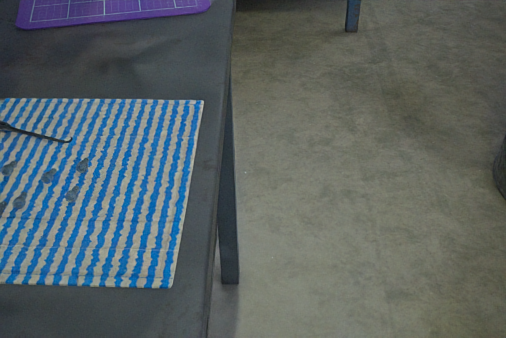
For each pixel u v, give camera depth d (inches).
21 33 29.54
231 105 42.29
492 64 88.26
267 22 100.30
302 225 62.11
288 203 64.80
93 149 21.73
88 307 16.30
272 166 69.88
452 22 99.52
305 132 75.19
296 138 74.20
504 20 99.90
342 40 94.84
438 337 51.20
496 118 77.17
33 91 25.21
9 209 19.25
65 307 16.31
